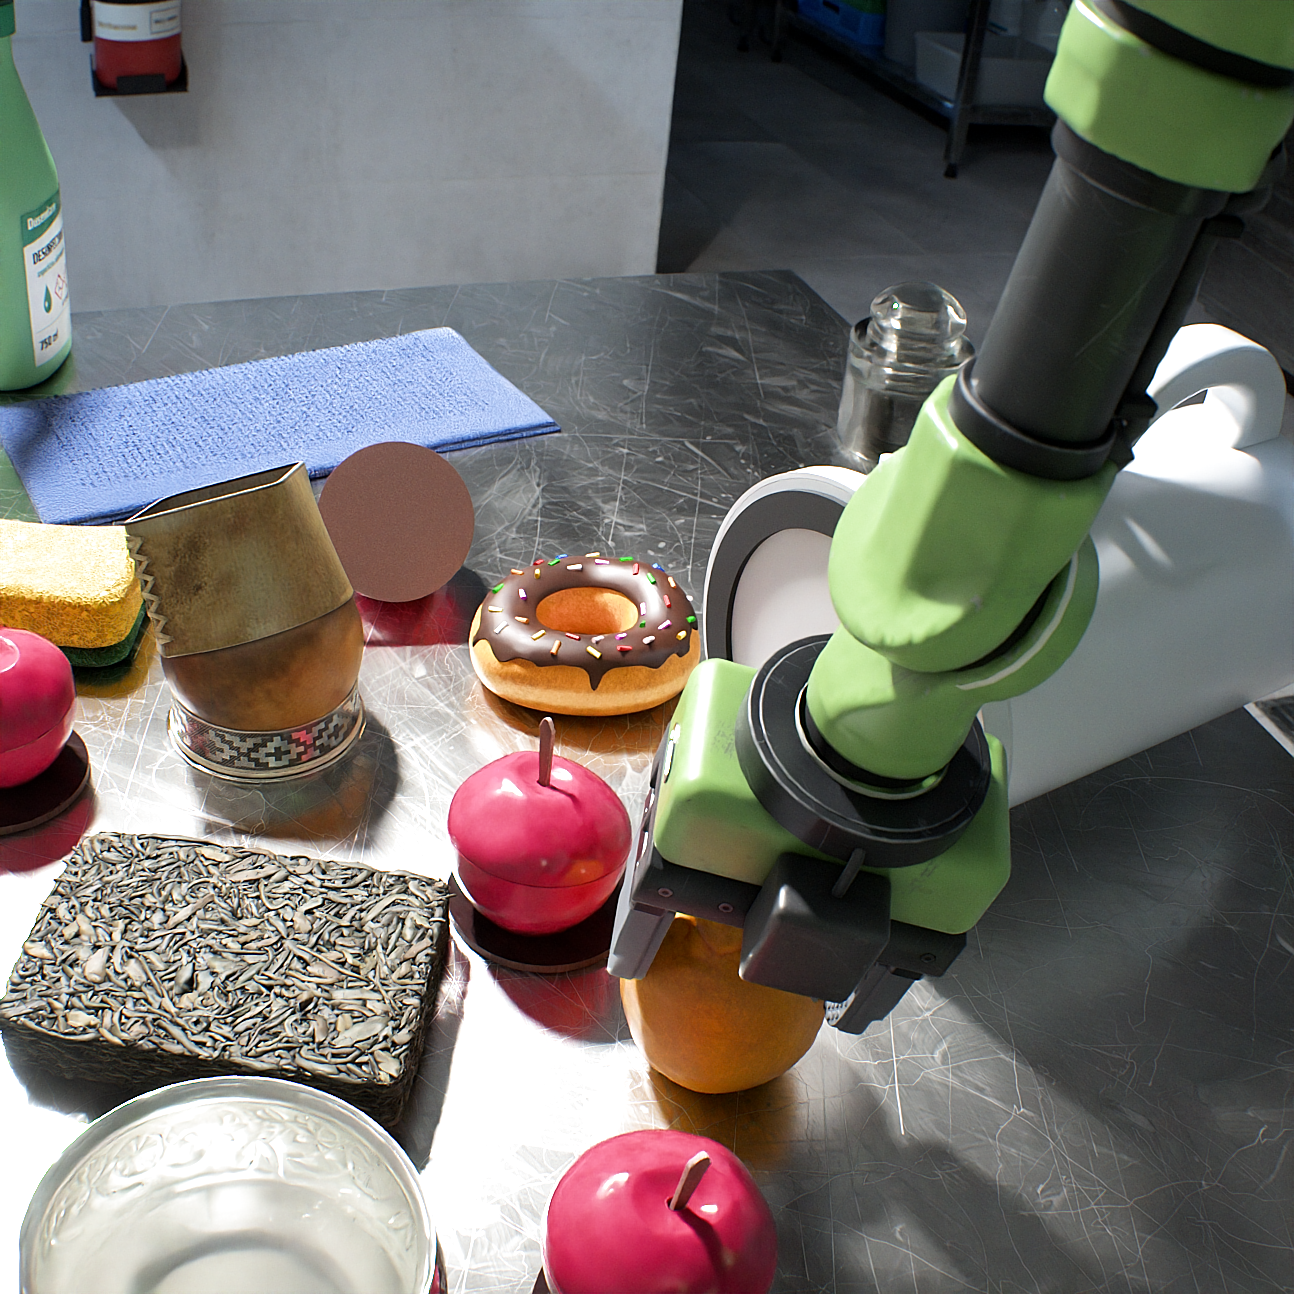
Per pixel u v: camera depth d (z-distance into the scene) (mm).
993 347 320
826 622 565
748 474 880
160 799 610
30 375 883
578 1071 520
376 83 2788
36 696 575
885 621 349
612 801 557
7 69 806
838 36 4812
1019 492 320
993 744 433
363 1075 482
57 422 848
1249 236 2985
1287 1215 490
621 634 670
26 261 846
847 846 388
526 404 914
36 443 826
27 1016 483
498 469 857
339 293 1041
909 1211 484
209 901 535
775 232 3767
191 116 2701
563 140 2981
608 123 2992
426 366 947
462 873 545
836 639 389
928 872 404
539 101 2918
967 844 406
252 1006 498
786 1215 479
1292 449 638
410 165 2904
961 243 3849
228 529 589
